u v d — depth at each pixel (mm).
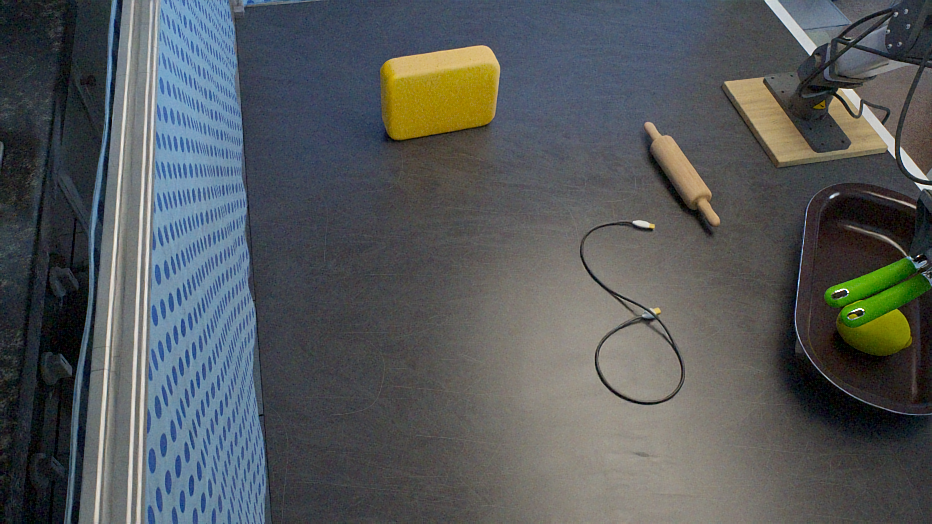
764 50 1433
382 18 1438
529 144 1237
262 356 964
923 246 844
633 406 945
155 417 429
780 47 1442
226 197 925
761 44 1445
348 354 972
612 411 939
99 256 380
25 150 961
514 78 1343
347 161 1192
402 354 976
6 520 678
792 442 924
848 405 936
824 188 1105
